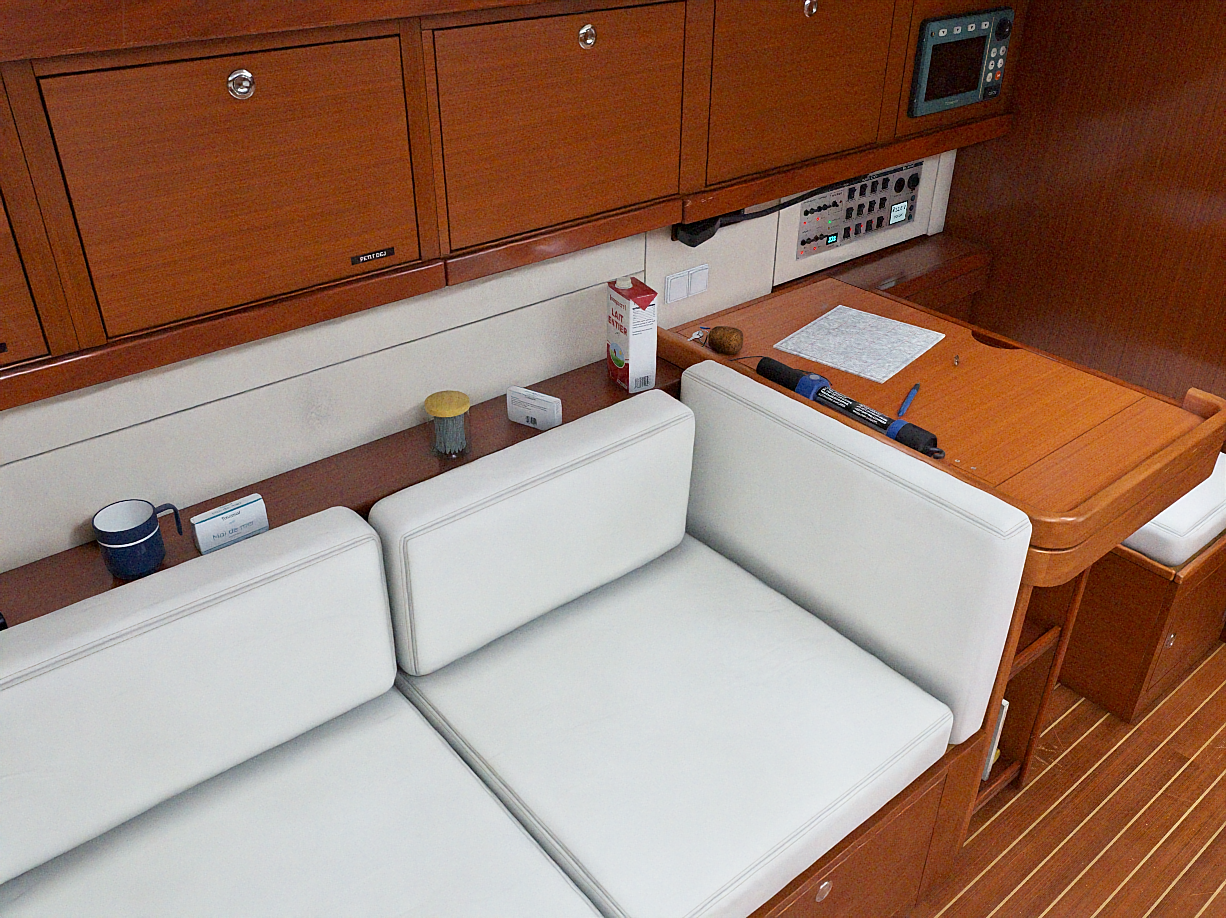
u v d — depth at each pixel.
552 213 1.688
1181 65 2.103
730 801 1.438
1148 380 2.371
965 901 1.844
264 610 1.378
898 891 1.736
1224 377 2.238
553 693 1.617
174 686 1.334
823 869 1.480
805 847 1.415
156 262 1.315
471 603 1.610
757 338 2.108
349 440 1.752
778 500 1.785
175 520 1.489
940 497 1.523
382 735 1.538
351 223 1.466
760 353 2.048
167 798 1.410
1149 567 2.052
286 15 1.246
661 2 1.673
